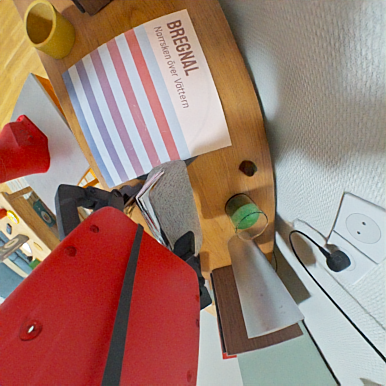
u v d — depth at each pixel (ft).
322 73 0.301
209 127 0.790
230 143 0.837
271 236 1.297
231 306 1.005
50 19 0.341
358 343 0.306
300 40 0.295
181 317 0.169
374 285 0.274
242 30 0.522
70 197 0.221
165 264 0.252
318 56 0.276
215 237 1.241
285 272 1.358
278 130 0.803
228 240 1.271
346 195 0.385
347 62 0.205
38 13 0.283
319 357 0.571
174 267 0.268
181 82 0.658
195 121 0.772
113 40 0.490
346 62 0.207
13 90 1.600
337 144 0.383
